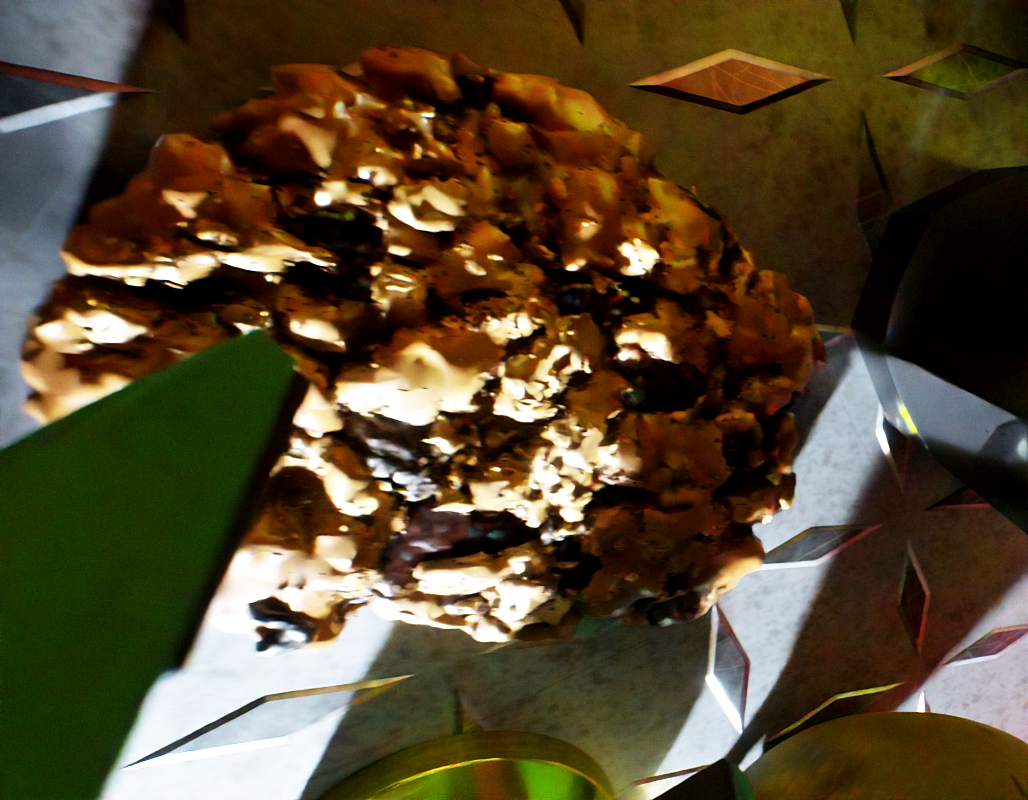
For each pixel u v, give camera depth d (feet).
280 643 0.408
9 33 0.332
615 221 0.408
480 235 0.377
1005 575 0.680
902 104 0.509
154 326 0.348
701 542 0.484
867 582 0.610
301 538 0.395
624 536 0.458
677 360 0.439
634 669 0.539
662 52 0.437
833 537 0.583
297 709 0.453
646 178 0.419
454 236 0.378
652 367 0.433
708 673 0.567
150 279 0.346
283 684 0.446
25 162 0.344
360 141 0.359
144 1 0.348
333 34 0.376
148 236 0.340
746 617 0.568
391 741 0.481
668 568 0.486
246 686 0.438
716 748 0.590
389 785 0.461
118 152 0.357
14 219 0.347
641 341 0.423
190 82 0.360
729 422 0.468
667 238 0.426
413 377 0.375
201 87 0.362
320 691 0.455
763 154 0.477
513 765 0.490
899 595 0.630
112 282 0.346
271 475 0.190
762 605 0.571
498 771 0.487
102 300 0.341
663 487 0.456
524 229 0.387
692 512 0.468
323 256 0.360
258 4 0.363
